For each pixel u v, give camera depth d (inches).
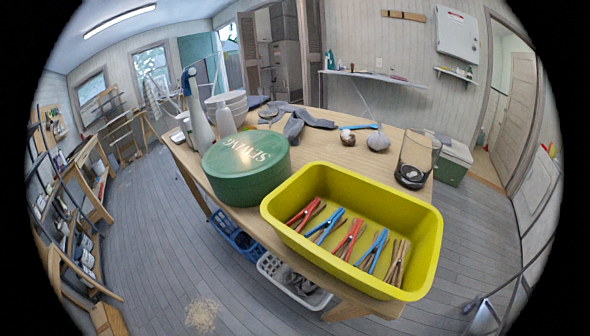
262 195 10.85
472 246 27.51
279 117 24.24
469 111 40.84
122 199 54.92
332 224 8.63
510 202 30.79
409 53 47.72
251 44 92.74
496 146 51.71
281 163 10.82
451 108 46.92
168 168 73.70
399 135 18.32
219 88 140.49
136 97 84.23
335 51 68.49
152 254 35.51
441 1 21.79
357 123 21.39
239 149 12.05
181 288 29.00
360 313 8.32
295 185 9.24
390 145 16.48
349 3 48.32
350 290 6.37
